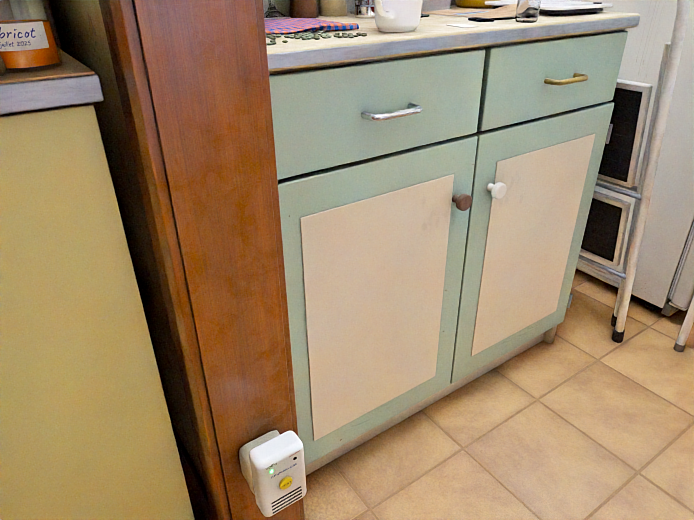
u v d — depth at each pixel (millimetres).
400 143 837
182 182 560
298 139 726
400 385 1104
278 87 678
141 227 749
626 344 1483
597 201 1358
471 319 1166
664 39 1359
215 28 516
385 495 1068
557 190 1154
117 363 683
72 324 627
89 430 698
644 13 1381
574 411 1263
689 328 1413
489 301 1175
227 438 750
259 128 586
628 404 1282
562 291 1365
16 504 680
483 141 951
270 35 763
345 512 1035
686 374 1373
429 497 1063
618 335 1475
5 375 606
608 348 1469
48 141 536
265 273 672
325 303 880
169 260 599
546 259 1246
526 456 1149
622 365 1406
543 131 1043
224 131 564
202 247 605
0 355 594
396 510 1038
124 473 760
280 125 702
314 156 753
